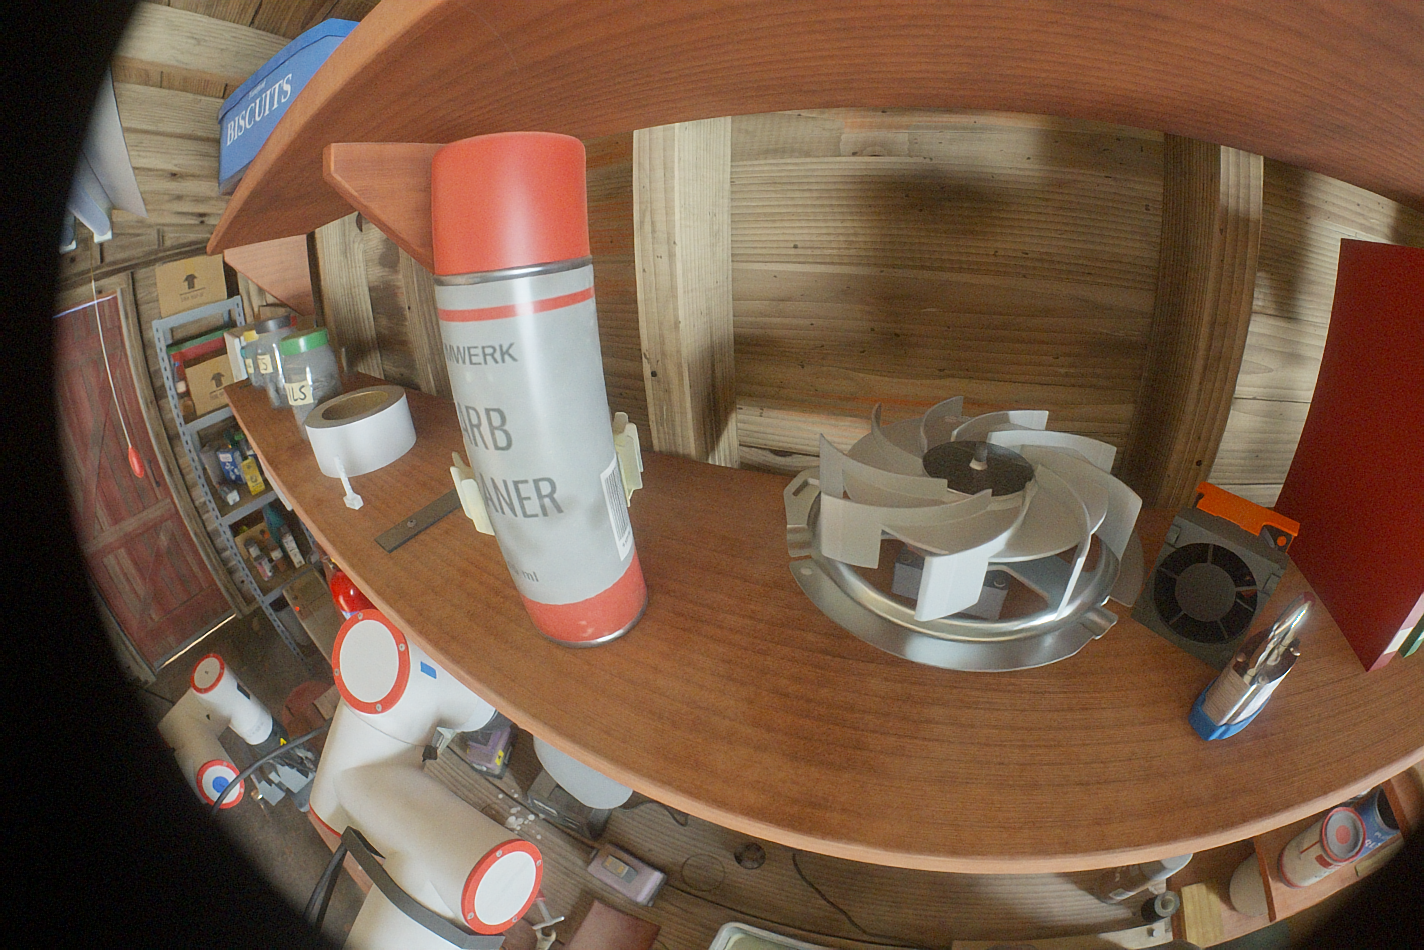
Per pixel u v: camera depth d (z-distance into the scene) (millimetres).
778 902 382
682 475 335
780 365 424
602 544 172
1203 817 71
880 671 173
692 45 149
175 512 730
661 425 365
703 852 463
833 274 389
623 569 185
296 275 509
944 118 333
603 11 109
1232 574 140
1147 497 293
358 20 369
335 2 305
